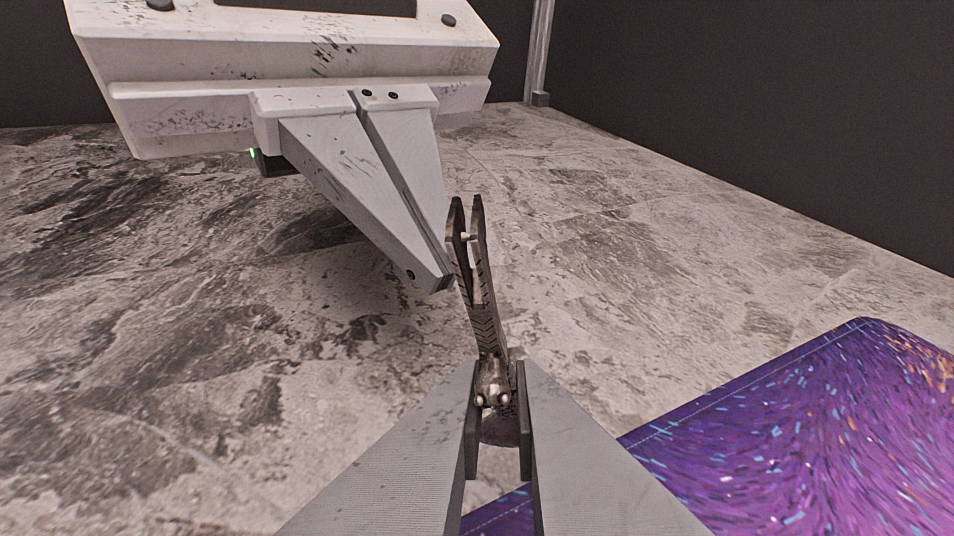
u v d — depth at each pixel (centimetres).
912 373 26.0
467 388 8.6
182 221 36.8
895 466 20.5
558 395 8.2
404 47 13.8
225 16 11.1
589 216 42.7
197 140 12.9
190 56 10.8
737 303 31.5
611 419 22.1
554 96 81.4
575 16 71.4
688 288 32.8
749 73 48.1
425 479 5.8
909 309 32.3
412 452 6.4
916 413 23.4
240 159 50.0
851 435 21.9
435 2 15.7
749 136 49.6
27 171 43.5
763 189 49.5
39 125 55.3
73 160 46.6
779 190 47.9
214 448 19.4
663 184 51.5
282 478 18.4
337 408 21.6
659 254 37.0
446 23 15.0
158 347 24.4
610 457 6.2
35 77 52.7
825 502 18.8
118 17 9.8
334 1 12.8
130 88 10.5
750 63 47.7
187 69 11.0
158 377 22.6
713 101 52.7
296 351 24.8
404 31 13.8
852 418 22.8
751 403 23.2
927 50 35.0
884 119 38.4
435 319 27.9
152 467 18.5
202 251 33.0
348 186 11.4
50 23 50.7
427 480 5.7
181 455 19.0
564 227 40.3
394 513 5.1
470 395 8.4
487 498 18.3
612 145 64.2
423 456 6.3
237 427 20.4
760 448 20.9
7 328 24.9
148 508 17.1
